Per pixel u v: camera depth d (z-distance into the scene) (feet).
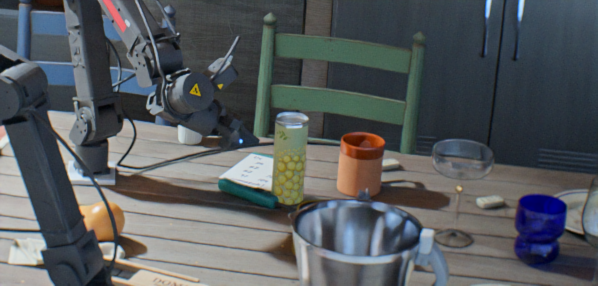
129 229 7.555
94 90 7.961
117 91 8.164
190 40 13.734
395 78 13.371
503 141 13.323
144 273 6.744
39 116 6.035
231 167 8.472
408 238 6.403
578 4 12.810
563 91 13.066
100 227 7.273
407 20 13.189
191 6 13.635
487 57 13.128
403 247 6.430
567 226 7.651
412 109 9.720
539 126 13.208
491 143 13.353
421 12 13.140
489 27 13.045
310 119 13.740
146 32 7.503
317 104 9.978
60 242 6.223
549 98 13.113
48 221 6.216
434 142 13.468
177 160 8.500
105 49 8.022
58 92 14.132
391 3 13.176
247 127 13.865
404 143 9.778
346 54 9.876
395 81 13.379
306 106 9.995
